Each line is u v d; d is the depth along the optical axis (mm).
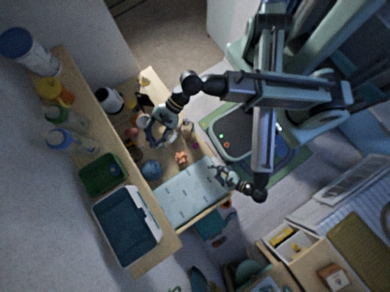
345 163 1747
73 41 713
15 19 559
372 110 1400
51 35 652
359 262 1203
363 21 498
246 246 1621
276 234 1571
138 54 2083
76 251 374
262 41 615
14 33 508
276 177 1737
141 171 863
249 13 1299
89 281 359
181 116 973
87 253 396
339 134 1808
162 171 916
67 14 626
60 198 421
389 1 497
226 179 743
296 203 1688
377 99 1143
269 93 484
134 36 2136
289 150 1786
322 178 1726
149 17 2184
